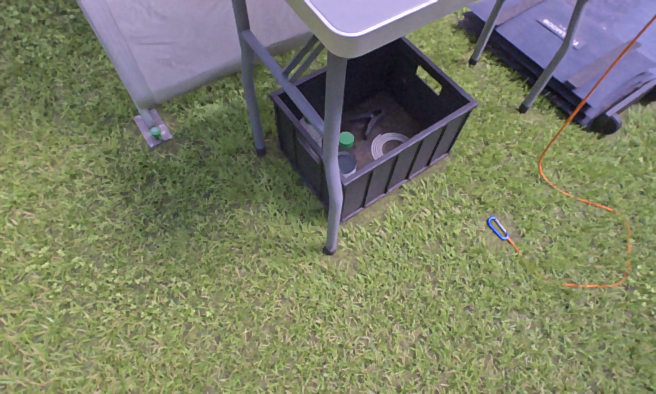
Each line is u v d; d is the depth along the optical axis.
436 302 0.951
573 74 1.221
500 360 0.896
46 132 1.123
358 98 1.190
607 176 1.122
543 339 0.916
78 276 0.949
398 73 1.152
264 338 0.903
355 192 0.939
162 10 0.891
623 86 1.257
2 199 1.030
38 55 1.230
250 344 0.896
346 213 1.012
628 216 1.092
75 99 1.172
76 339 0.882
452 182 1.123
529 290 0.964
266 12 1.048
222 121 1.181
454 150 1.167
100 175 1.076
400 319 0.938
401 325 0.927
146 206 1.040
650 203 1.107
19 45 1.250
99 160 1.097
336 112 0.575
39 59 1.239
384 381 0.875
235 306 0.933
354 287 0.956
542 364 0.907
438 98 1.064
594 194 1.123
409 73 1.112
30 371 0.854
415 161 1.016
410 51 1.060
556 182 1.133
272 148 1.146
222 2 0.957
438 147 1.044
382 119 1.191
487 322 0.947
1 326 0.892
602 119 1.190
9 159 1.067
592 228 1.055
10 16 1.288
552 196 1.099
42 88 1.183
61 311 0.879
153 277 0.956
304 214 1.037
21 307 0.911
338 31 0.333
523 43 1.278
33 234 0.991
